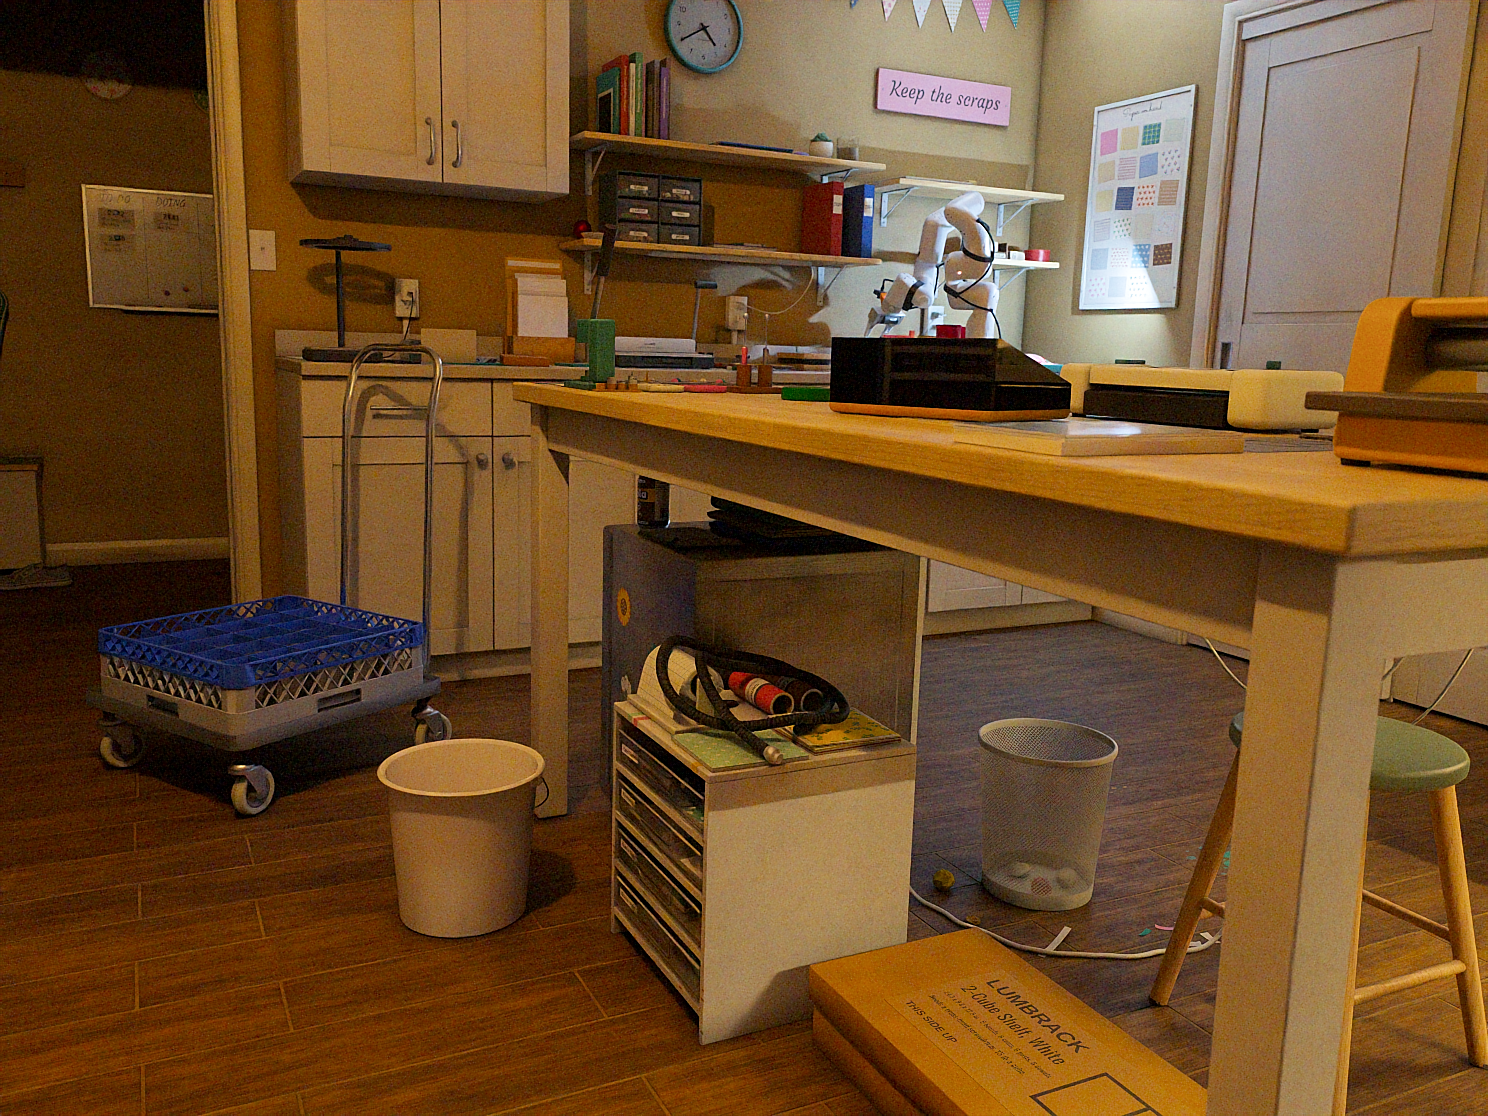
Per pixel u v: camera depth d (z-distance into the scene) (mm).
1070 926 2126
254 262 3595
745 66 4187
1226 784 1801
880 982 1692
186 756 2842
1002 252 4526
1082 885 2282
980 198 4056
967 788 2780
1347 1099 1659
